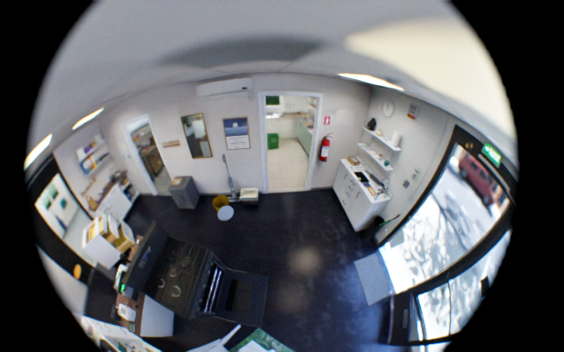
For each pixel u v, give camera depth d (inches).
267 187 125.32
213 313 38.62
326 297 53.07
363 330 30.21
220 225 94.95
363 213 75.05
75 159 35.08
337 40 9.57
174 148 89.69
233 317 40.31
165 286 29.77
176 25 4.44
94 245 32.12
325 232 88.79
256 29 8.45
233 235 88.78
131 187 102.93
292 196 118.57
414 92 25.69
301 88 73.64
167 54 9.33
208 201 113.88
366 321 34.40
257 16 5.90
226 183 113.03
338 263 69.22
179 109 73.66
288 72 67.37
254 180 113.01
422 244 60.93
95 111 30.02
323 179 117.76
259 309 44.81
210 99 68.49
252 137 91.09
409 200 51.15
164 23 3.54
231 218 100.50
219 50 14.37
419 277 41.68
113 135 71.48
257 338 35.59
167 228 87.64
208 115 79.16
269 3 4.20
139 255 29.49
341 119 86.13
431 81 8.48
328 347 27.34
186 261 40.21
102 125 62.10
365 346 20.59
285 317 46.01
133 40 3.32
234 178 110.46
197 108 75.40
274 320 44.76
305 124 166.31
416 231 72.39
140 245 32.43
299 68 43.99
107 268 40.42
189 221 95.67
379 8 2.23
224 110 78.57
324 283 60.25
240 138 90.28
